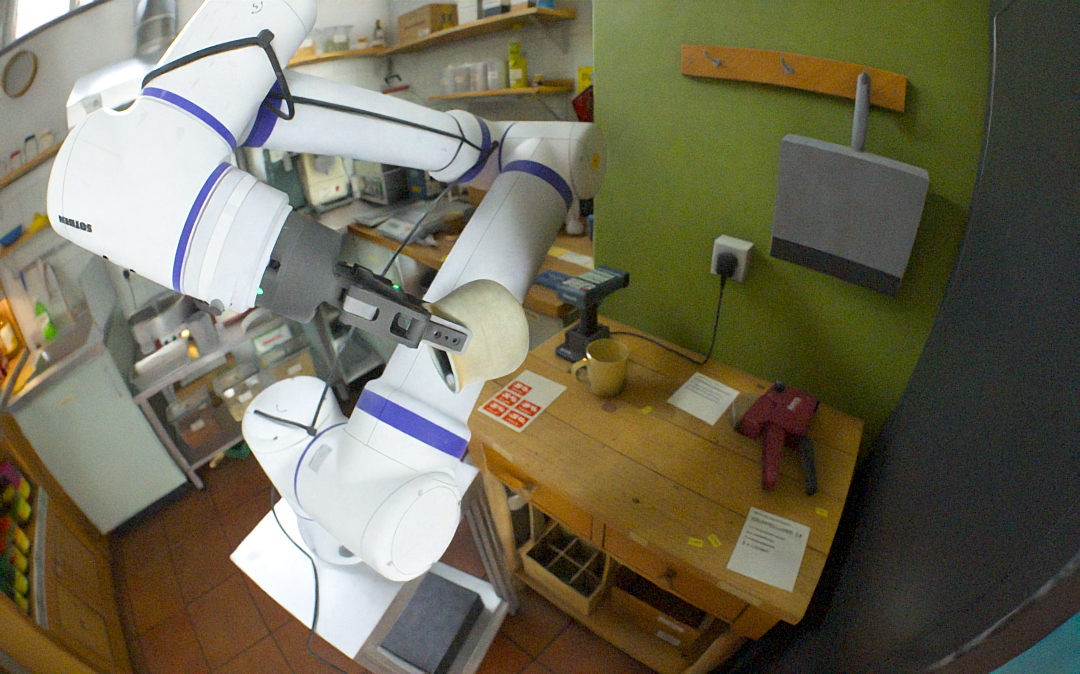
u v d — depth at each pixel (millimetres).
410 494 429
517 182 615
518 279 588
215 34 172
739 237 761
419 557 458
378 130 482
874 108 491
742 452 682
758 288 778
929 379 469
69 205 128
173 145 174
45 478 701
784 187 610
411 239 1425
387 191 1869
